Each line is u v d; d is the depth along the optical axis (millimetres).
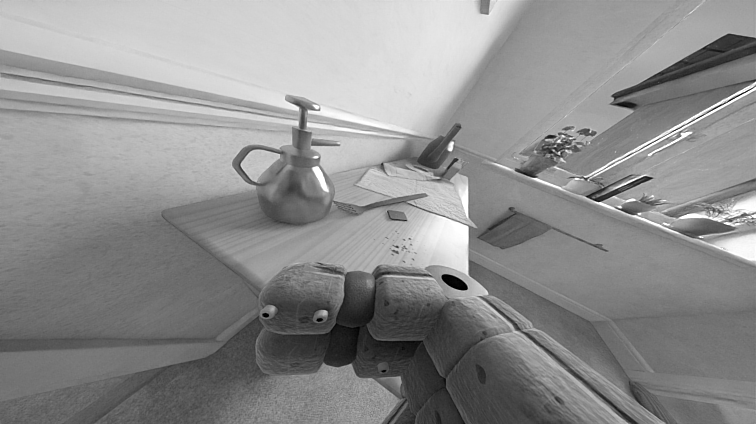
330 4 137
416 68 299
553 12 557
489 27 424
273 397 467
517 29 610
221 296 332
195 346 366
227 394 448
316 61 160
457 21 295
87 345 171
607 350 984
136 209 133
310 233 159
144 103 94
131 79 82
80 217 113
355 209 211
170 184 139
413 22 219
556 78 632
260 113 147
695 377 741
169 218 129
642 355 898
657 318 946
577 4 530
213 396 439
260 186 129
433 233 230
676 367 799
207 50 105
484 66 656
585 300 1092
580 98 732
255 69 129
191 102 110
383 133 360
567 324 1063
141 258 162
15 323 125
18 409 352
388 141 436
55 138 87
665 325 908
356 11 156
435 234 229
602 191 811
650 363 862
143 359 253
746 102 575
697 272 763
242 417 426
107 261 142
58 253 117
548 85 651
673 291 846
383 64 230
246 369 495
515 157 958
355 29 167
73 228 114
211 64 110
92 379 207
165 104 101
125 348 209
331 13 142
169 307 240
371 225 200
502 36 562
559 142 772
